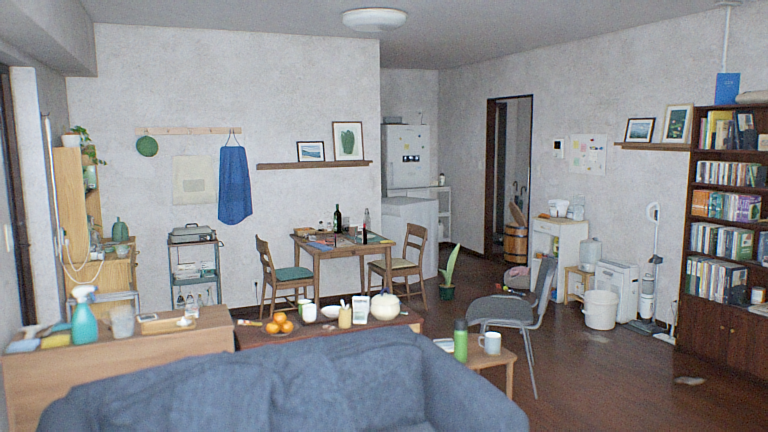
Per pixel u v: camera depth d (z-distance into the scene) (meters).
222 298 4.931
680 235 4.341
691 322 3.950
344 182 5.218
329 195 5.179
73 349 2.191
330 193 5.180
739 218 3.600
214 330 2.394
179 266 4.673
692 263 3.949
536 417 3.163
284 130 4.933
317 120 5.035
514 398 3.388
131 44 4.375
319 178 5.119
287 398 2.028
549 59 5.641
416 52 6.044
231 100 4.724
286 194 5.021
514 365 3.862
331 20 4.253
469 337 3.058
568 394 3.434
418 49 5.820
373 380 2.131
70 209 3.549
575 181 5.404
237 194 4.790
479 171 7.023
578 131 5.320
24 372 2.136
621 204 4.880
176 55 4.511
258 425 1.959
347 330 2.637
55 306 3.395
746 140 3.581
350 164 5.203
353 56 5.080
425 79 7.797
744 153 3.804
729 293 3.711
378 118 5.258
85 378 2.223
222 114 4.712
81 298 2.207
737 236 3.627
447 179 7.825
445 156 7.835
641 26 4.555
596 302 4.493
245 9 3.845
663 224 4.482
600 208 5.118
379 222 5.414
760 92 3.463
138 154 4.506
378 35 4.942
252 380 1.994
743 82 3.796
